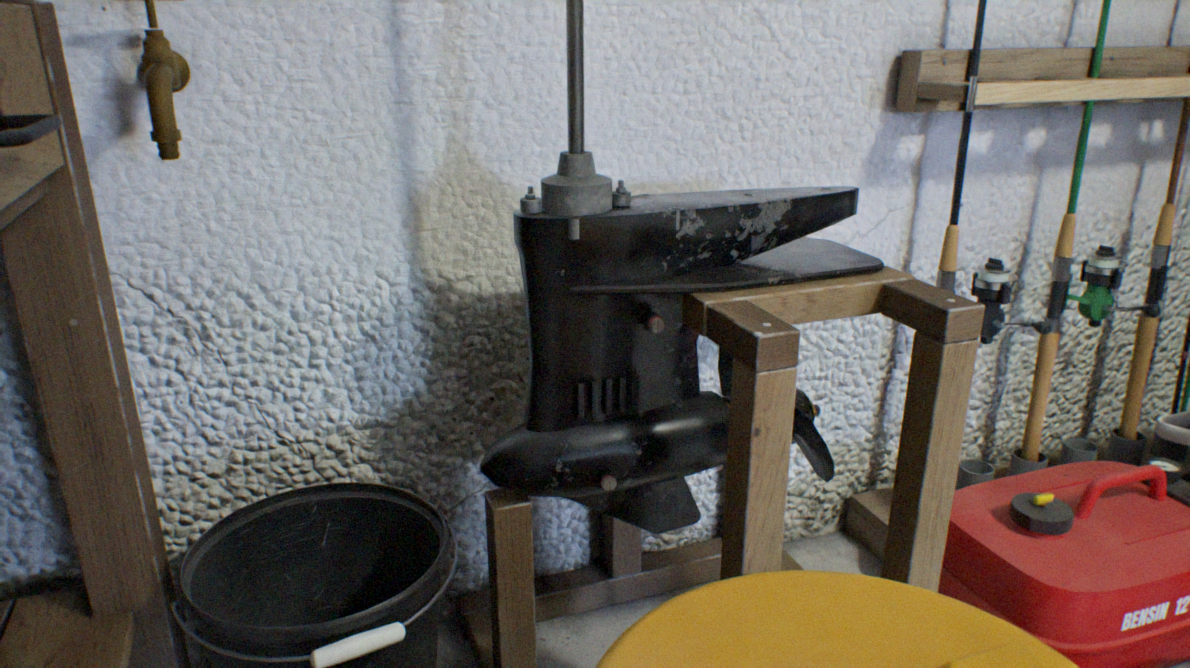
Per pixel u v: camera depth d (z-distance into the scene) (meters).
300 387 1.041
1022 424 1.515
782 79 1.130
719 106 1.109
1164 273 1.384
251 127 0.928
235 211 0.950
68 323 0.815
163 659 0.961
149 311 0.954
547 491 0.926
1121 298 1.492
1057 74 1.222
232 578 0.992
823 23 1.122
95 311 0.820
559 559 1.261
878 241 1.272
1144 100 1.295
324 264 1.003
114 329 0.865
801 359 1.290
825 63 1.142
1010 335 1.431
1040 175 1.336
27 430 0.953
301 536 1.056
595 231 0.839
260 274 0.981
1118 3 1.280
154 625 0.944
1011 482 1.255
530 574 0.972
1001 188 1.318
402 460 1.121
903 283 0.913
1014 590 1.071
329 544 1.071
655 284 0.872
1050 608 1.038
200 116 0.907
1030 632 1.063
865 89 1.177
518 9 0.982
